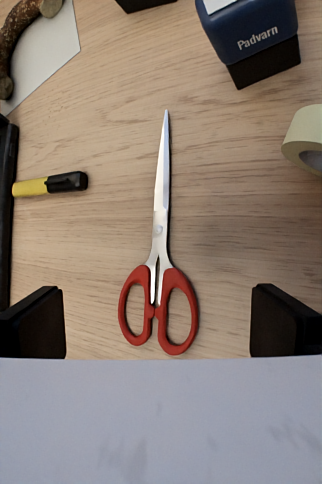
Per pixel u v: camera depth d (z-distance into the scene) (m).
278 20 0.130
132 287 0.227
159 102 0.223
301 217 0.166
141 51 0.236
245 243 0.183
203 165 0.201
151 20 0.233
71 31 0.288
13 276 0.311
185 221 0.206
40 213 0.292
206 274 0.195
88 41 0.273
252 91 0.185
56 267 0.274
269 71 0.172
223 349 0.186
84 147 0.264
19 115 0.327
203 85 0.204
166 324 0.209
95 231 0.251
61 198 0.276
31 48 0.327
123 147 0.240
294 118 0.134
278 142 0.175
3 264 0.304
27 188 0.287
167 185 0.210
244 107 0.188
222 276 0.189
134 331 0.223
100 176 0.251
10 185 0.312
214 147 0.197
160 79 0.224
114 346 0.233
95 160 0.256
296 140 0.125
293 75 0.171
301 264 0.165
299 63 0.167
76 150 0.270
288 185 0.171
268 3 0.119
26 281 0.298
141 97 0.233
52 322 0.099
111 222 0.242
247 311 0.180
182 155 0.210
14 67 0.344
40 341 0.088
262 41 0.144
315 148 0.124
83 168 0.263
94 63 0.266
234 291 0.185
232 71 0.169
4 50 0.339
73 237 0.264
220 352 0.187
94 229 0.251
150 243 0.220
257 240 0.179
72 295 0.261
